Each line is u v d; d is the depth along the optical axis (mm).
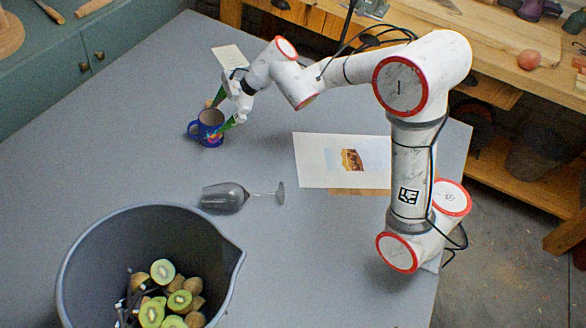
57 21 1404
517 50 1594
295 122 1421
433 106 730
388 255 982
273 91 1508
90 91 1363
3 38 1278
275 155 1310
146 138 1272
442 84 712
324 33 1841
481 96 1709
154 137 1280
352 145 1389
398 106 744
